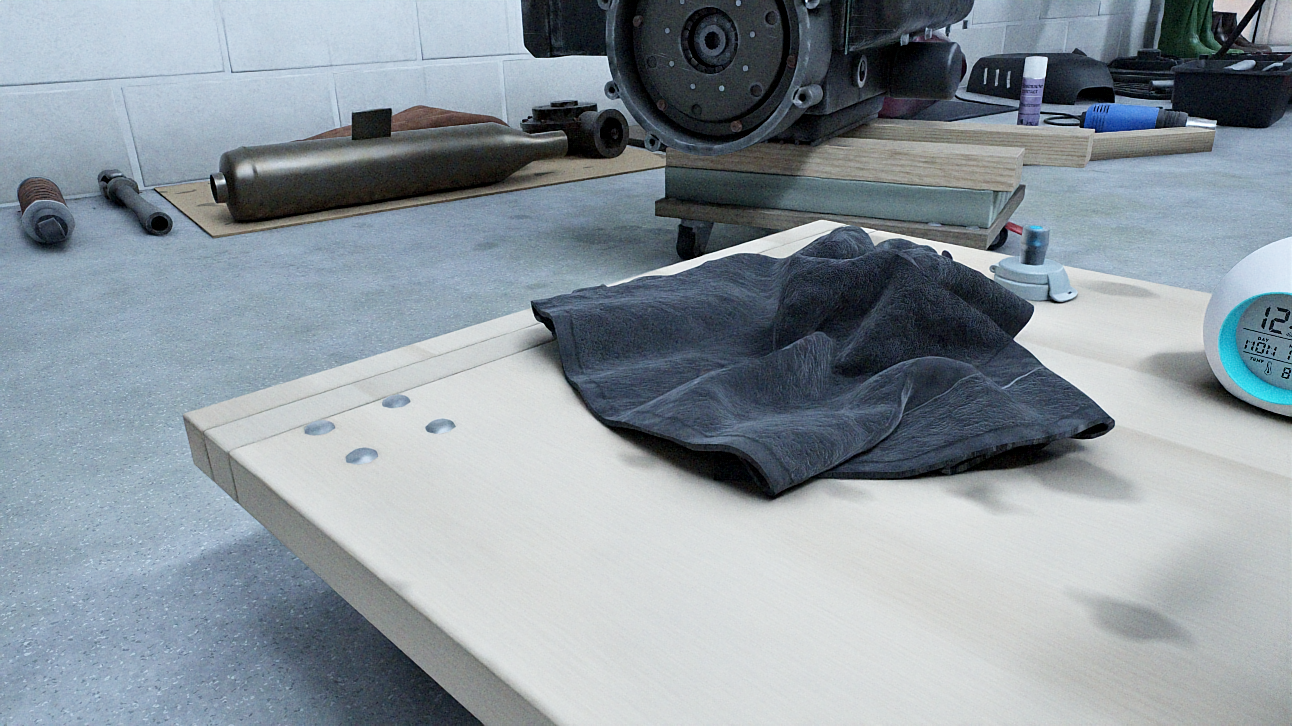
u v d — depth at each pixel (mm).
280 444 456
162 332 1037
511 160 1726
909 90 1222
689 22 1015
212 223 1499
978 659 304
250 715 487
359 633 547
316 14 1880
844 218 1121
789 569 352
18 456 765
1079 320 600
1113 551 359
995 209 1087
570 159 1992
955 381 447
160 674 518
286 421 480
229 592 587
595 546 368
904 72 1210
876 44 1050
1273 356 466
